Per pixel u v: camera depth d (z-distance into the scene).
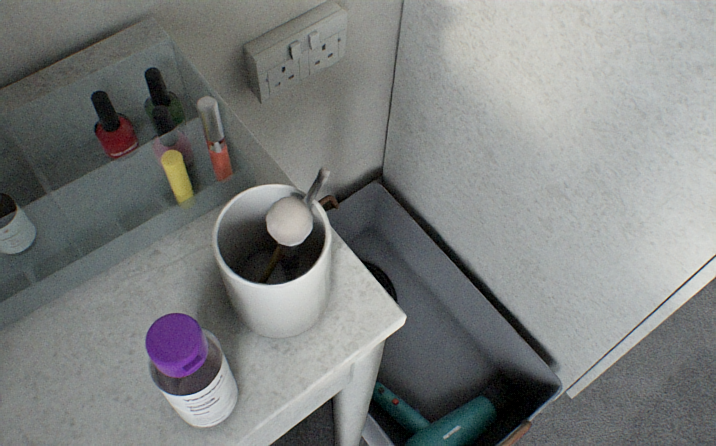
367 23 1.000
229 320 0.547
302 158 1.164
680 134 0.703
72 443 0.496
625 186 0.813
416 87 1.085
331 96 1.081
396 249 1.429
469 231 1.203
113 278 0.561
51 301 0.549
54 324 0.539
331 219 1.315
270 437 0.606
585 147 0.834
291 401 0.519
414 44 1.022
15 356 0.526
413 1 0.964
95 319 0.543
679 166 0.728
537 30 0.792
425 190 1.258
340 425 0.888
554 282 1.063
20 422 0.502
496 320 1.215
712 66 0.630
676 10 0.629
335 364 0.534
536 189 0.967
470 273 1.293
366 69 1.090
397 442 1.244
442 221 1.270
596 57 0.740
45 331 0.536
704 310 1.406
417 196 1.300
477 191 1.105
